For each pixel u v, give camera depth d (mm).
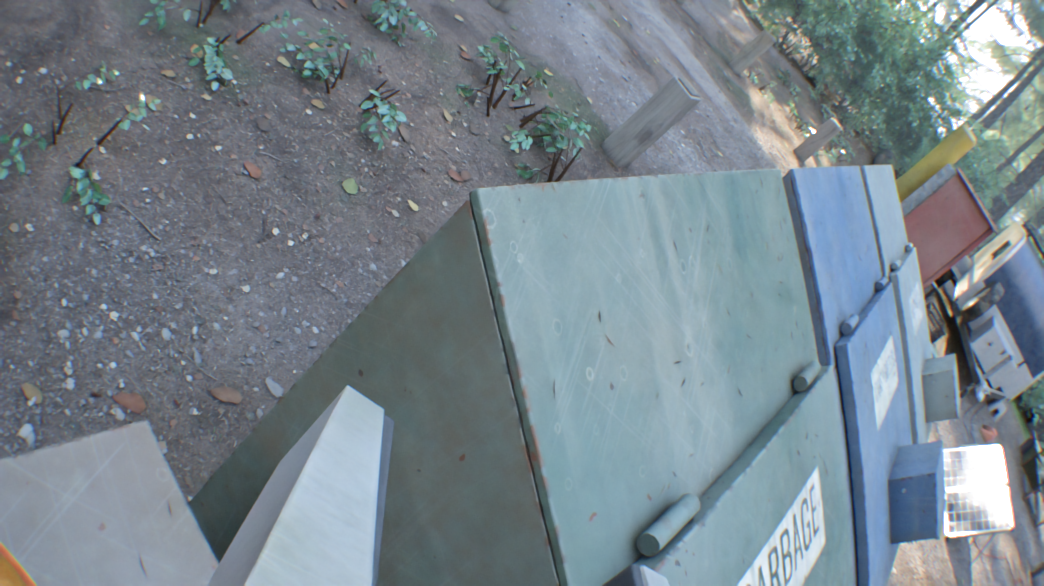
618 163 3693
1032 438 8461
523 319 429
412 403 470
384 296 470
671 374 564
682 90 3440
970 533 4049
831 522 807
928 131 11346
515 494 432
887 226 1686
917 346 1699
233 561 66
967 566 4258
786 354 806
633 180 570
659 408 540
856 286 1208
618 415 493
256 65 2319
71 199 1552
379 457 81
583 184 509
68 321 1386
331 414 81
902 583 3317
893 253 1699
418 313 456
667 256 593
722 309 669
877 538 1043
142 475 429
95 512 388
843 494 867
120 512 402
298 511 64
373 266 2155
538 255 452
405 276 458
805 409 761
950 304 9445
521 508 431
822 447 802
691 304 615
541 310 444
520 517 432
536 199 461
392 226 2318
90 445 413
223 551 659
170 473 445
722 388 640
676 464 548
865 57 10729
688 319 605
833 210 1150
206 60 2112
